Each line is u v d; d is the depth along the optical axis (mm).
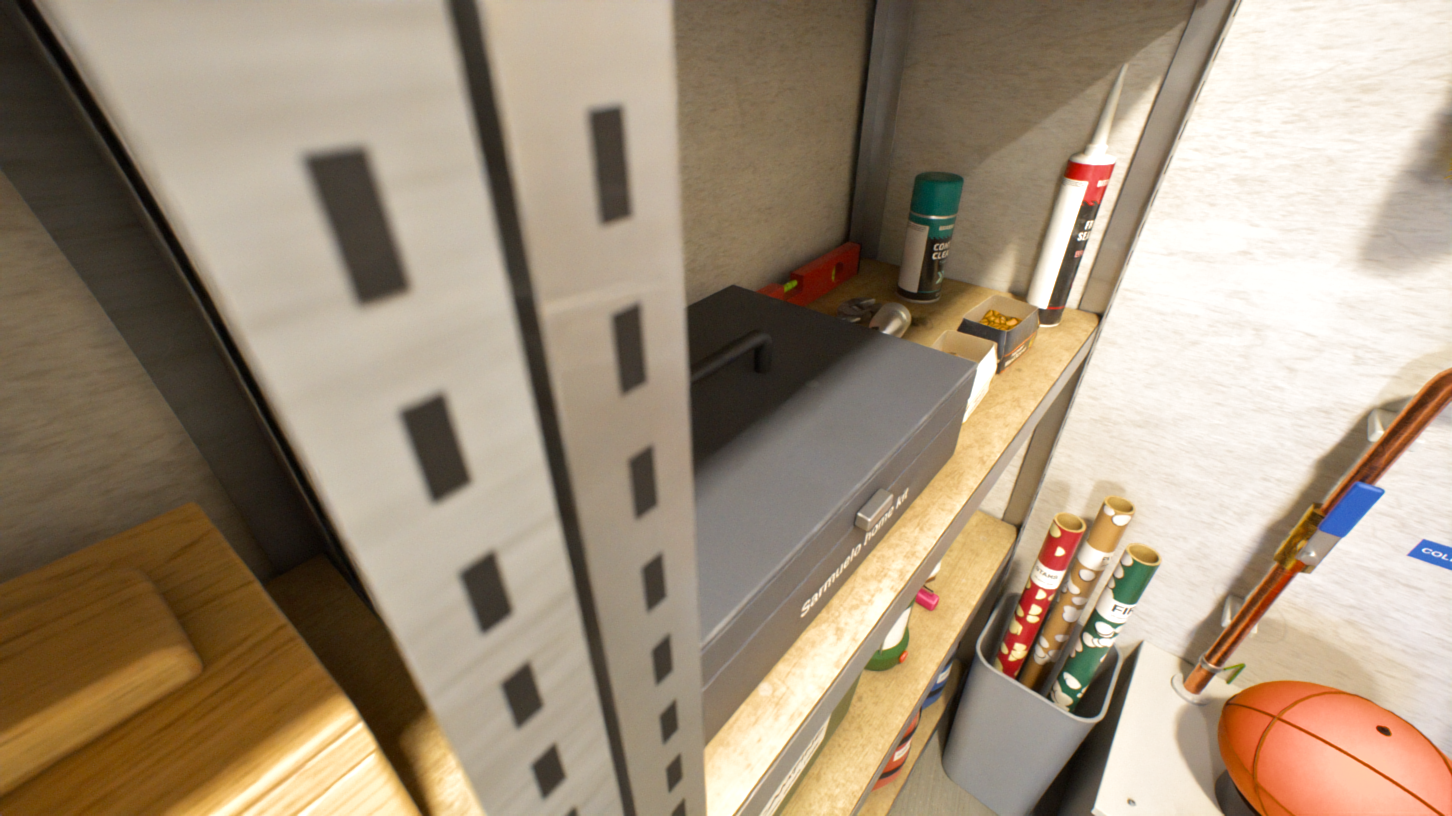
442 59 82
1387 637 821
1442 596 768
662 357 140
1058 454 996
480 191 92
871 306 857
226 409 422
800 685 402
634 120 109
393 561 104
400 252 86
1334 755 690
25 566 393
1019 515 1081
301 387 83
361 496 96
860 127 955
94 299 369
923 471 528
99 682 229
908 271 881
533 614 138
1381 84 624
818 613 444
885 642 834
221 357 402
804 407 489
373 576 102
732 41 681
